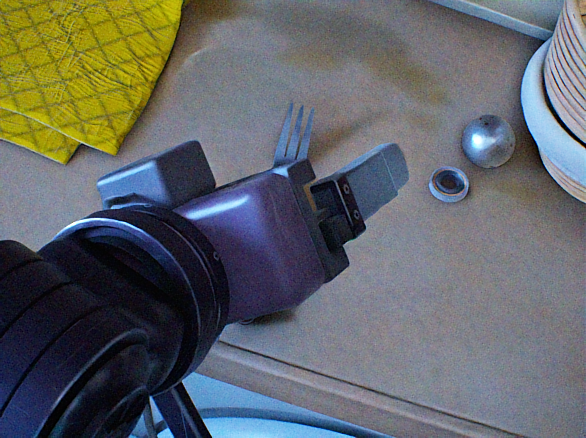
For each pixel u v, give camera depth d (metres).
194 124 0.989
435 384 0.864
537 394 0.864
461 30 1.073
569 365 0.879
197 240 0.440
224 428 1.134
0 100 0.977
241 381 0.886
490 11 1.061
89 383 0.356
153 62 1.015
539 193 0.971
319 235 0.464
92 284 0.414
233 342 0.874
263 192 0.438
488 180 0.975
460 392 0.861
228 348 0.869
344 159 0.978
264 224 0.437
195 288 0.422
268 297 0.444
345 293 0.904
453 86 1.033
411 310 0.899
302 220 0.455
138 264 0.463
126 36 1.027
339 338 0.881
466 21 1.081
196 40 1.044
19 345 0.355
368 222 0.943
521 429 0.846
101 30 1.032
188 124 0.989
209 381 1.112
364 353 0.875
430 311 0.899
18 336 0.357
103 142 0.961
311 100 1.012
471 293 0.911
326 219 0.477
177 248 0.424
